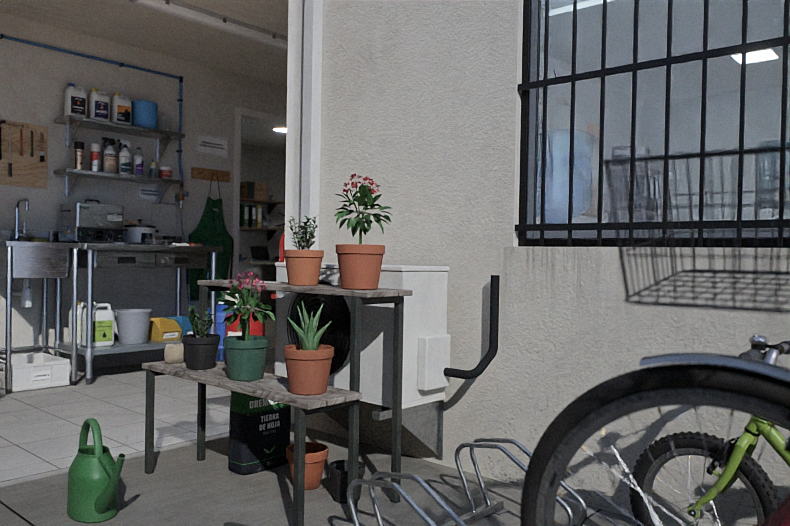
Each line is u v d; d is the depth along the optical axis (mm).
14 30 4373
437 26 2766
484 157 2611
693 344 2092
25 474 2532
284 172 10050
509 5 2537
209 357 2480
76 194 4696
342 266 2246
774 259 1943
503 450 2085
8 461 2684
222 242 5563
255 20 4367
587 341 2326
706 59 2078
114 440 3012
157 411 3571
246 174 9535
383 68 2966
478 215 2629
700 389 1031
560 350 2394
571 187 2378
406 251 2876
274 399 2051
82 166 4594
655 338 2171
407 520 2161
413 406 2466
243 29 4401
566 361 2379
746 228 2025
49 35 4536
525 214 2530
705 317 2069
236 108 5664
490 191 2592
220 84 5554
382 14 2971
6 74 4343
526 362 2486
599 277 2298
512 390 2526
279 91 6018
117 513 2173
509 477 2534
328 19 3203
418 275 2468
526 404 2486
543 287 2440
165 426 3267
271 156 9860
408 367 2437
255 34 4474
